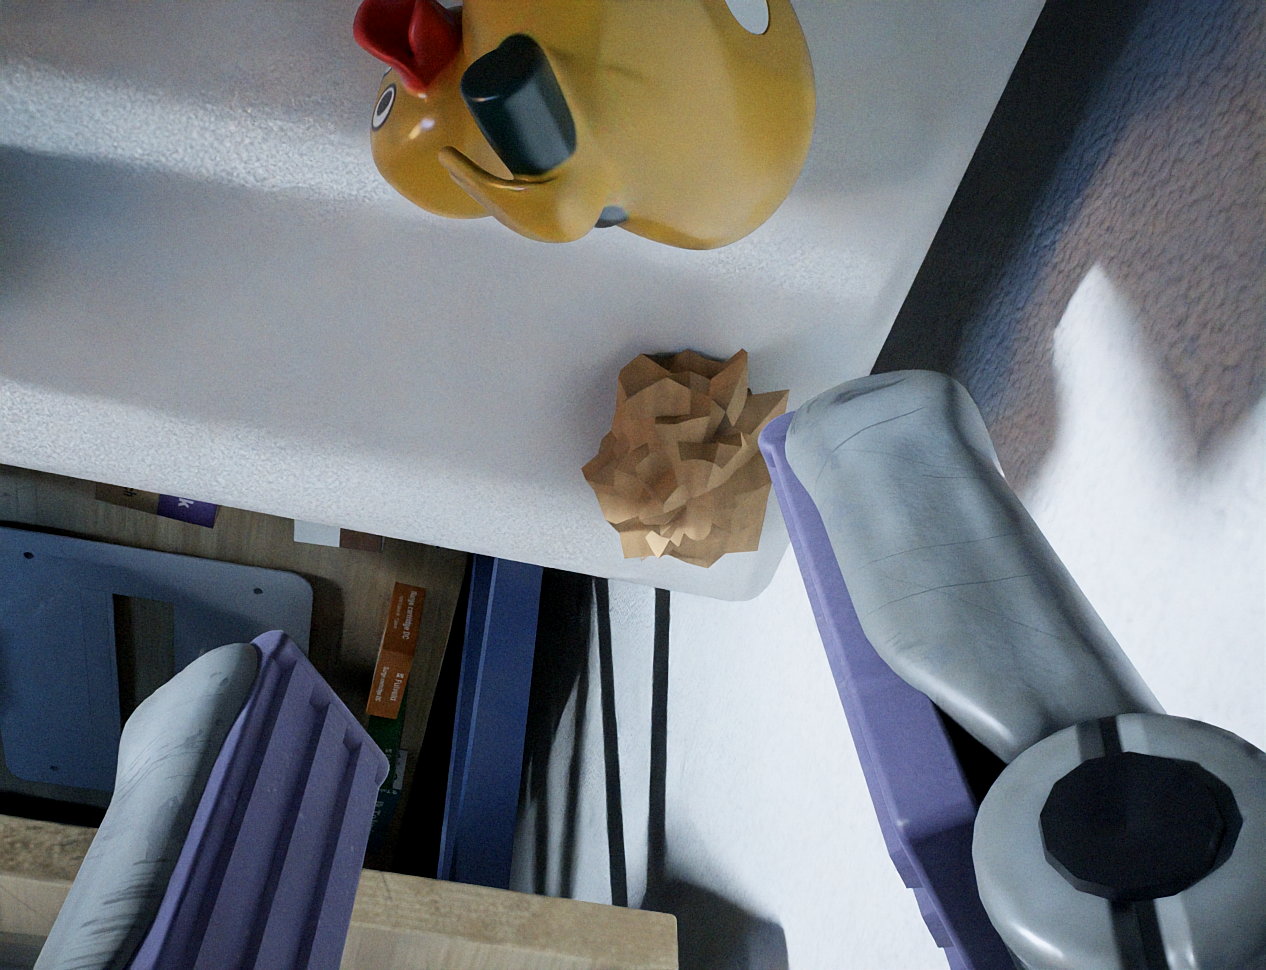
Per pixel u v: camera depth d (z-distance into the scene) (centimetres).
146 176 27.6
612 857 69.7
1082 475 28.1
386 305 29.7
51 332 30.3
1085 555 27.3
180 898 6.8
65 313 30.0
